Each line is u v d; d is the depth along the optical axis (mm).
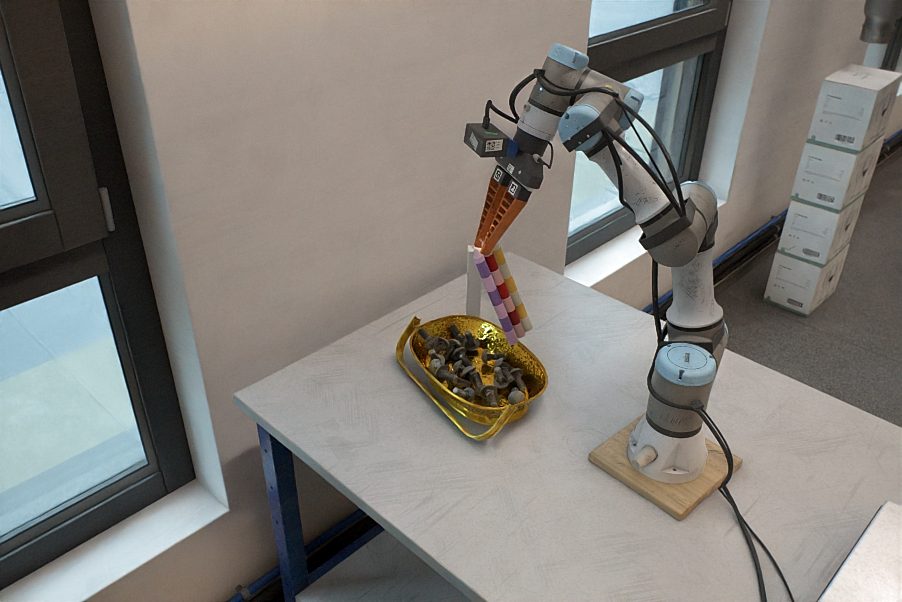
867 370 2938
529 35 1816
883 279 3514
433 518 1212
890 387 2852
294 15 1344
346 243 1646
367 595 1729
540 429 1389
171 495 1736
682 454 1238
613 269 2608
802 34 2974
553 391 1480
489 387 1376
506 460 1322
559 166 2117
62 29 1169
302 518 1897
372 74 1520
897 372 2929
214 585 1760
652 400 1233
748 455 1336
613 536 1185
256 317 1544
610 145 1078
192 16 1214
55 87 1199
